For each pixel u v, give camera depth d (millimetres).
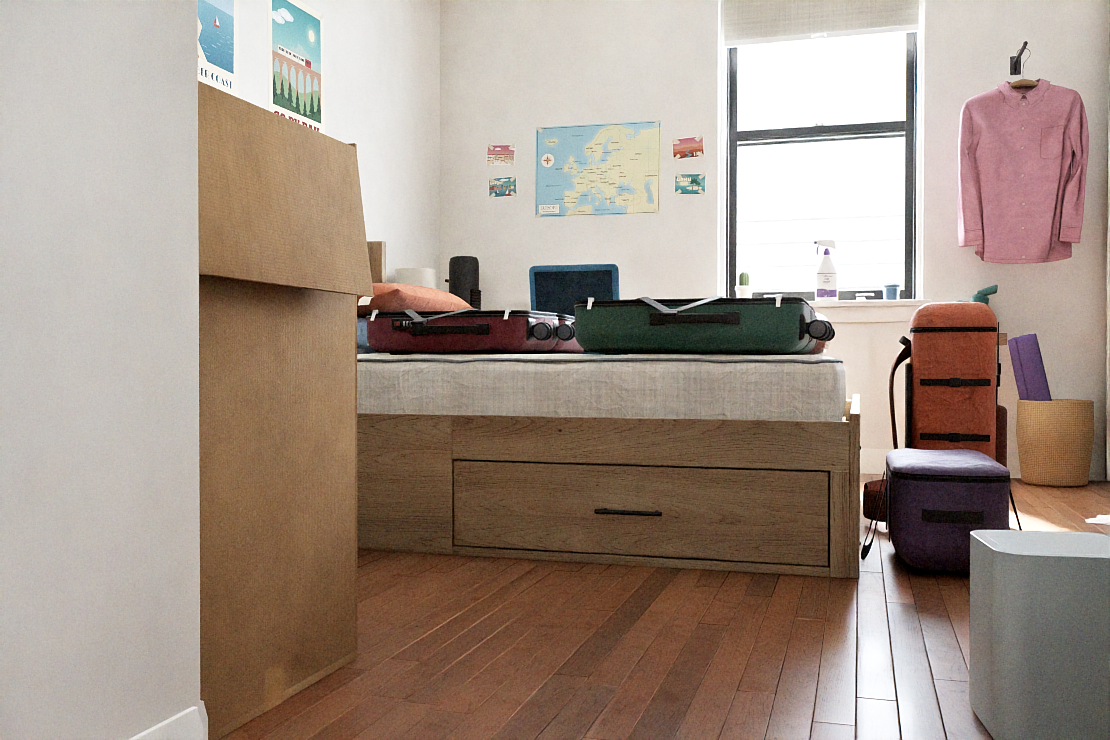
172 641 1106
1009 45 4374
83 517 978
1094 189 4289
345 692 1528
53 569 942
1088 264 4300
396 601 2109
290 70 3775
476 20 5060
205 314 1305
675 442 2450
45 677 933
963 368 2965
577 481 2520
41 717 929
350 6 4219
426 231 4971
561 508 2533
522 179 5003
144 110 1058
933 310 3000
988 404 2960
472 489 2599
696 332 2500
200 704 1154
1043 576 1292
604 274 3590
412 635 1848
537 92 4976
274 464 1461
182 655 1122
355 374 1695
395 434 2658
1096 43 4280
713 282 4746
